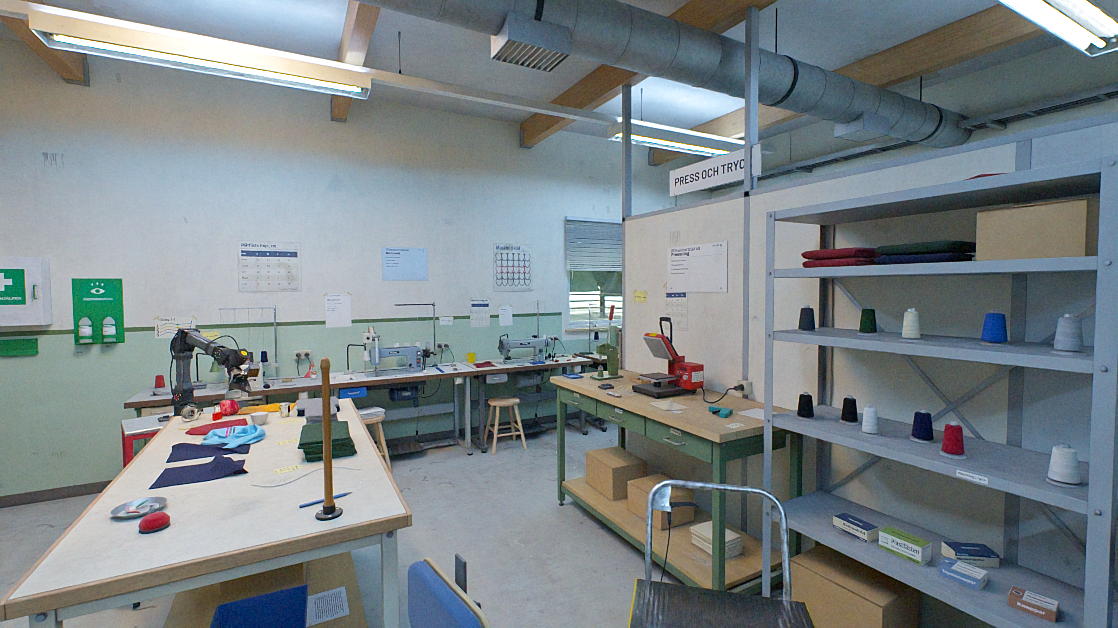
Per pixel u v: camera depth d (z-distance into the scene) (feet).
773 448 7.481
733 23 8.948
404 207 14.971
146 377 12.162
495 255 16.407
